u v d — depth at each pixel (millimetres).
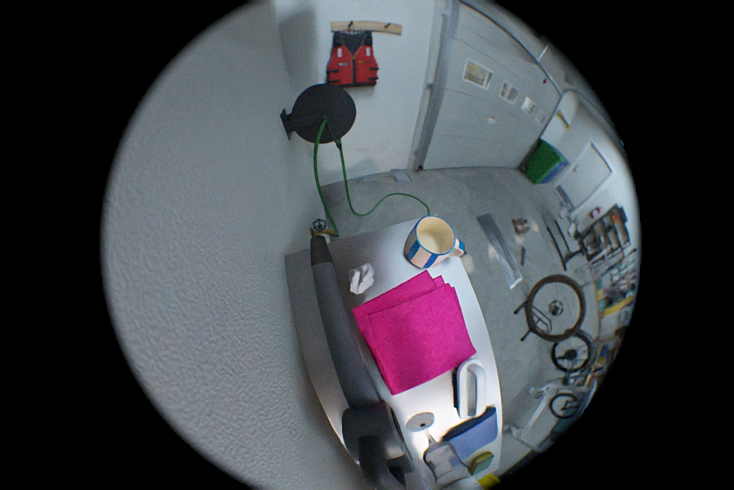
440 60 537
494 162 1842
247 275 176
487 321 1010
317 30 269
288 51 357
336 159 1387
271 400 100
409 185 1637
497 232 1457
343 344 204
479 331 251
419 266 307
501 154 1673
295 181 580
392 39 418
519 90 587
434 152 1514
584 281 957
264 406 84
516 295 1081
